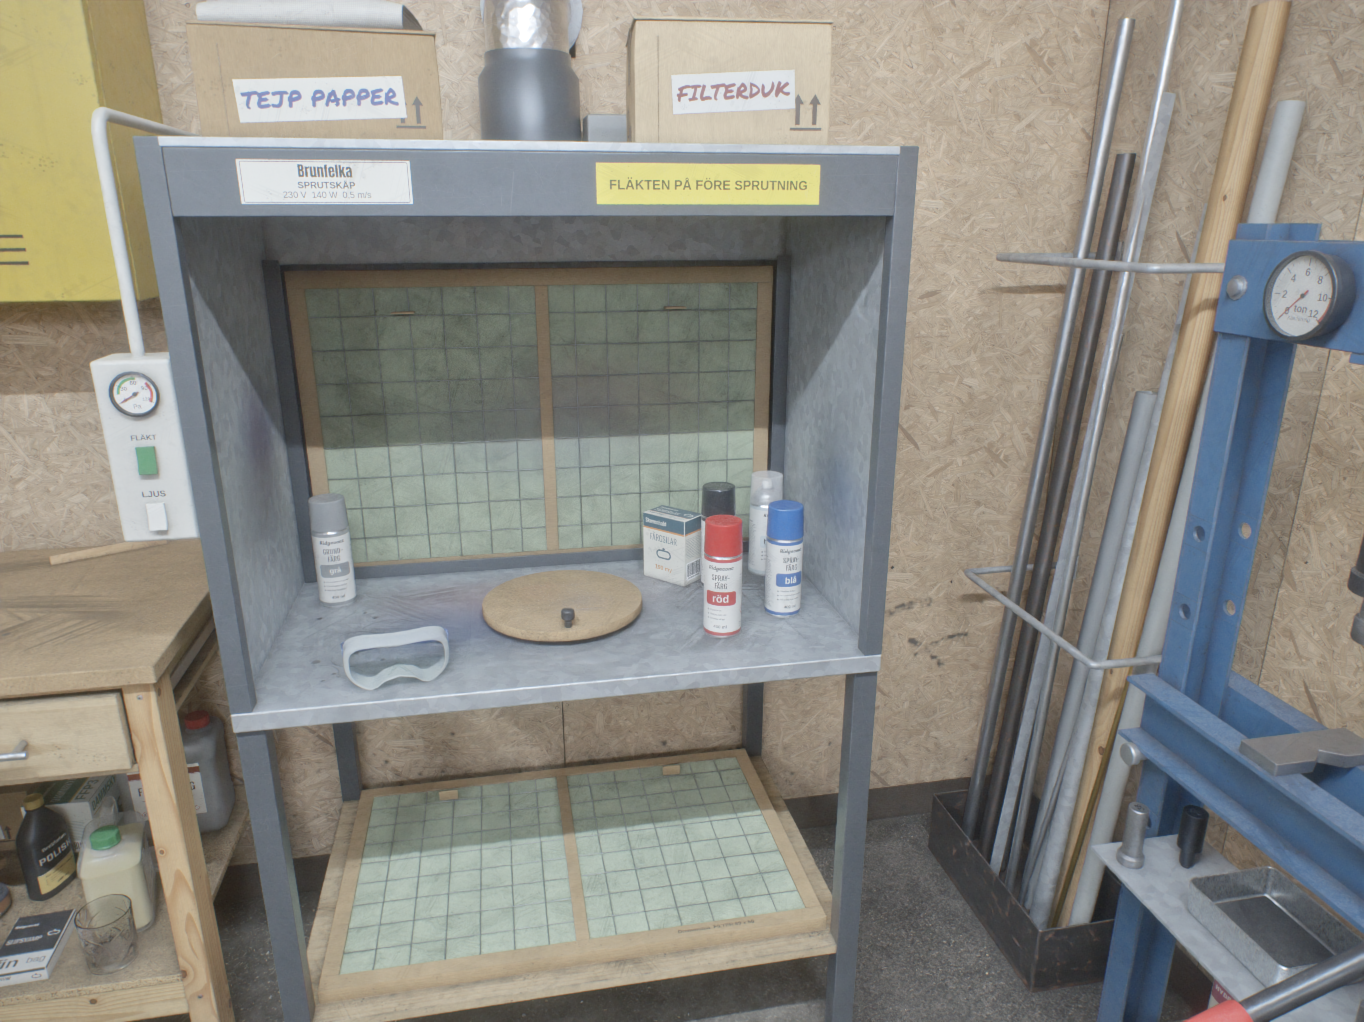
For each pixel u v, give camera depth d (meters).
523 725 2.180
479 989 1.574
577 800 2.044
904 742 2.406
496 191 1.166
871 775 2.418
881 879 2.243
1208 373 1.592
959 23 1.887
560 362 1.761
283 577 1.616
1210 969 1.190
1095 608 1.929
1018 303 2.097
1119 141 1.929
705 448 1.868
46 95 1.387
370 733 2.111
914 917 2.121
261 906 2.159
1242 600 1.338
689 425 1.847
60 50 1.374
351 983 1.552
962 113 1.943
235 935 2.071
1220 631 1.382
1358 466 1.435
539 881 1.791
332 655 1.485
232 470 1.351
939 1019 1.851
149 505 1.205
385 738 2.122
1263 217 1.490
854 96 1.891
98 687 1.360
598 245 1.739
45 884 1.712
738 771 2.150
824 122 1.323
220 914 2.134
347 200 1.136
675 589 1.747
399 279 1.658
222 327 1.345
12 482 1.807
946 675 2.367
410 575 1.816
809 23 1.285
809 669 1.467
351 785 2.076
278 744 2.077
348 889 1.769
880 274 1.372
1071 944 1.889
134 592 1.633
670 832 1.937
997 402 2.162
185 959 1.545
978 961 1.995
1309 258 1.069
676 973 1.619
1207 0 1.675
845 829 1.590
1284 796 1.183
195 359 1.159
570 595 1.640
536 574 1.738
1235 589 1.349
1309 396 1.514
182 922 1.523
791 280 1.780
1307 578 1.539
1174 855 1.403
